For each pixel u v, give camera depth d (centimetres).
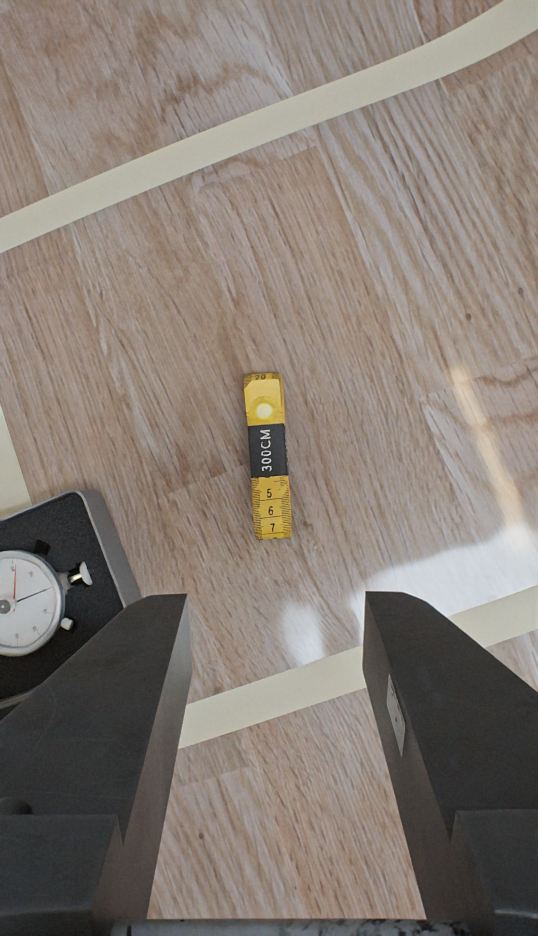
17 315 34.7
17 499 34.3
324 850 31.4
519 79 31.6
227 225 33.3
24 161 35.1
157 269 33.8
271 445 30.4
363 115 32.6
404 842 30.9
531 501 30.8
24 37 35.4
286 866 31.6
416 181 32.1
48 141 34.9
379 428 31.9
